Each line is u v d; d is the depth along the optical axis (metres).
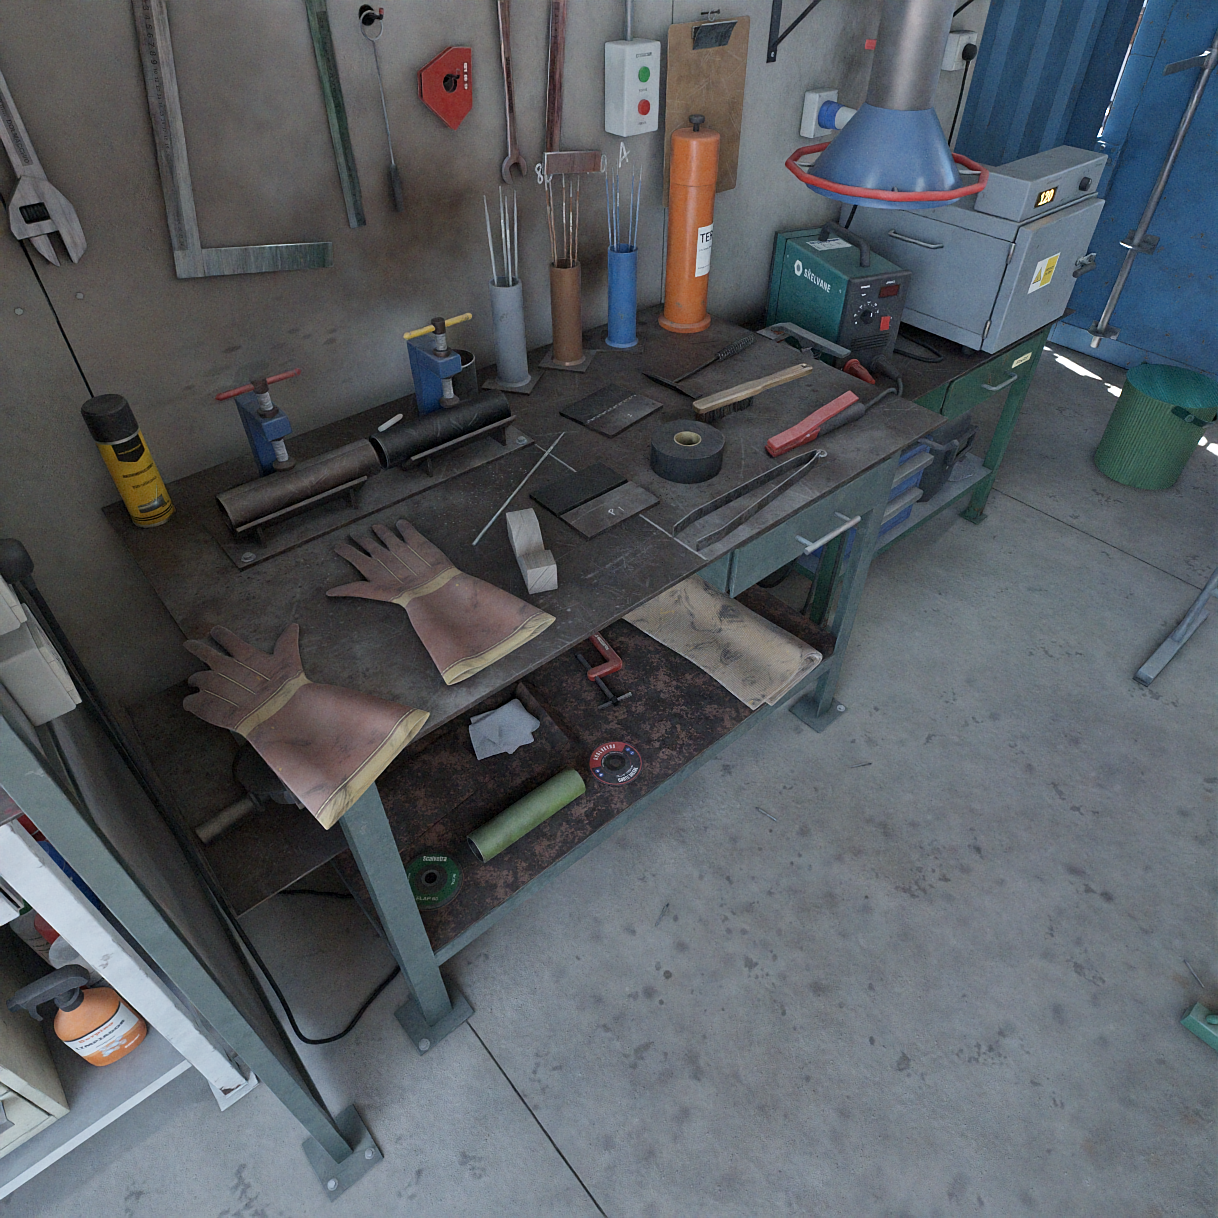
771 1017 1.548
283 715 0.981
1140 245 3.221
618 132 1.547
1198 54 2.854
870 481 1.529
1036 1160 1.371
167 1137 1.392
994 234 1.827
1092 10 2.740
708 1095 1.448
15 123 0.987
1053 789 1.931
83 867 0.698
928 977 1.604
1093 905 1.714
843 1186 1.345
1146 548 2.615
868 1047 1.508
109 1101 1.256
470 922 1.428
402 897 1.227
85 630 1.405
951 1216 1.313
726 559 1.365
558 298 1.575
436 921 1.429
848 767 1.979
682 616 1.960
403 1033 1.524
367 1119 1.417
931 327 2.048
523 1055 1.497
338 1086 1.456
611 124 1.551
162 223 1.165
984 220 1.830
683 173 1.587
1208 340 3.260
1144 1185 1.342
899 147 1.432
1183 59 2.893
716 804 1.900
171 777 1.275
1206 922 1.684
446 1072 1.475
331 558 1.212
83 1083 1.274
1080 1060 1.488
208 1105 1.430
